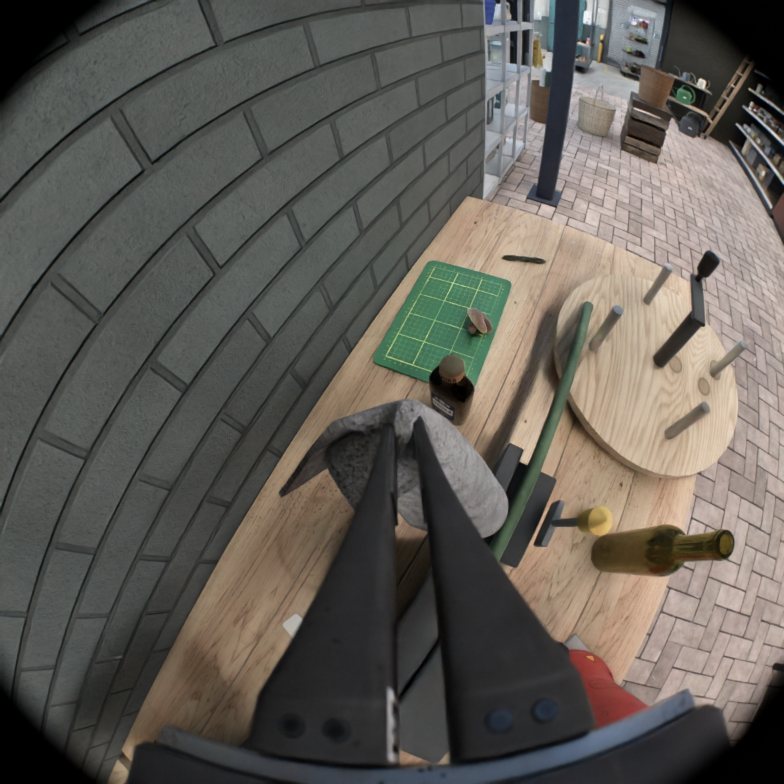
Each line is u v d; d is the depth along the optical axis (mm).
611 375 460
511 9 2700
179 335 283
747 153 2105
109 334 213
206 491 399
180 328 280
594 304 520
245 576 452
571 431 485
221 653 394
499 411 516
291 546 467
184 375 307
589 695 219
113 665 278
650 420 419
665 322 485
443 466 188
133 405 259
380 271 579
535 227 690
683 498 400
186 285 266
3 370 130
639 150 2142
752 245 1595
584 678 260
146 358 257
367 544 81
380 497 99
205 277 282
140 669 335
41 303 147
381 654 52
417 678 212
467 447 211
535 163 2165
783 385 1111
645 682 746
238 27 151
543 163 1684
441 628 57
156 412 288
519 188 2008
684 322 365
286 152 286
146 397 271
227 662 387
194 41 133
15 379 142
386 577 71
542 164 1694
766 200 1742
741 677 570
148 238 210
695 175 2069
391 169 459
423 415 149
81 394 204
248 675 377
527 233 683
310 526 478
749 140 1935
